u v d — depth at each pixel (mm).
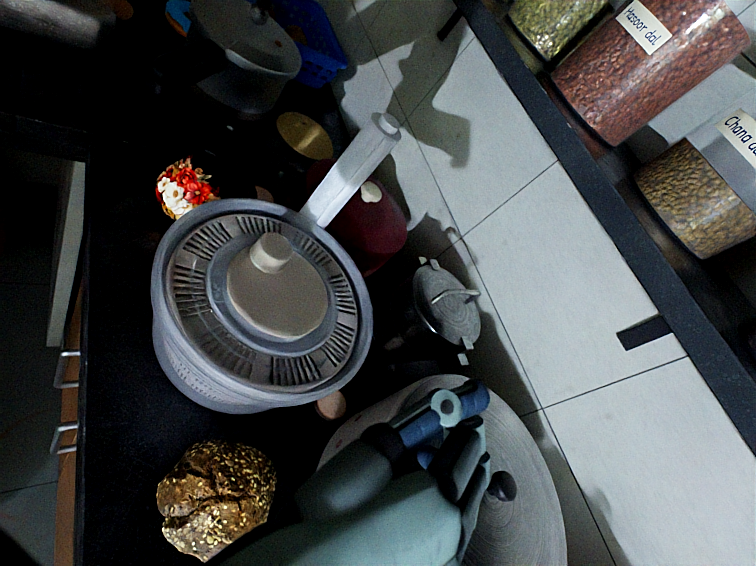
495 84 673
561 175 577
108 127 587
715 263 413
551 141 345
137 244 519
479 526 380
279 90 767
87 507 362
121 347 446
